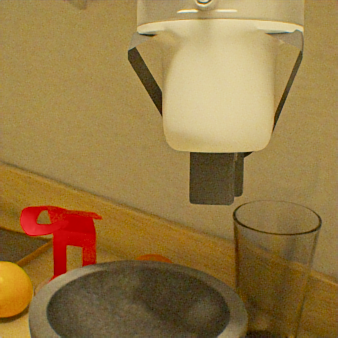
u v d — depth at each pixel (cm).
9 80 107.8
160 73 90.3
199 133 32.4
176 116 33.0
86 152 101.5
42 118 105.4
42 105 104.7
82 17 96.0
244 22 31.8
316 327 82.9
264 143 34.6
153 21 33.2
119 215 97.9
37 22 101.3
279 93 80.8
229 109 32.2
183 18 32.1
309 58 77.6
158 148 93.4
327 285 80.7
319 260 82.7
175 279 78.2
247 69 32.5
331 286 80.5
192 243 91.2
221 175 34.0
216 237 90.0
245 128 32.7
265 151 83.7
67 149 103.7
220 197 34.0
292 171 82.1
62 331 71.2
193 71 32.2
